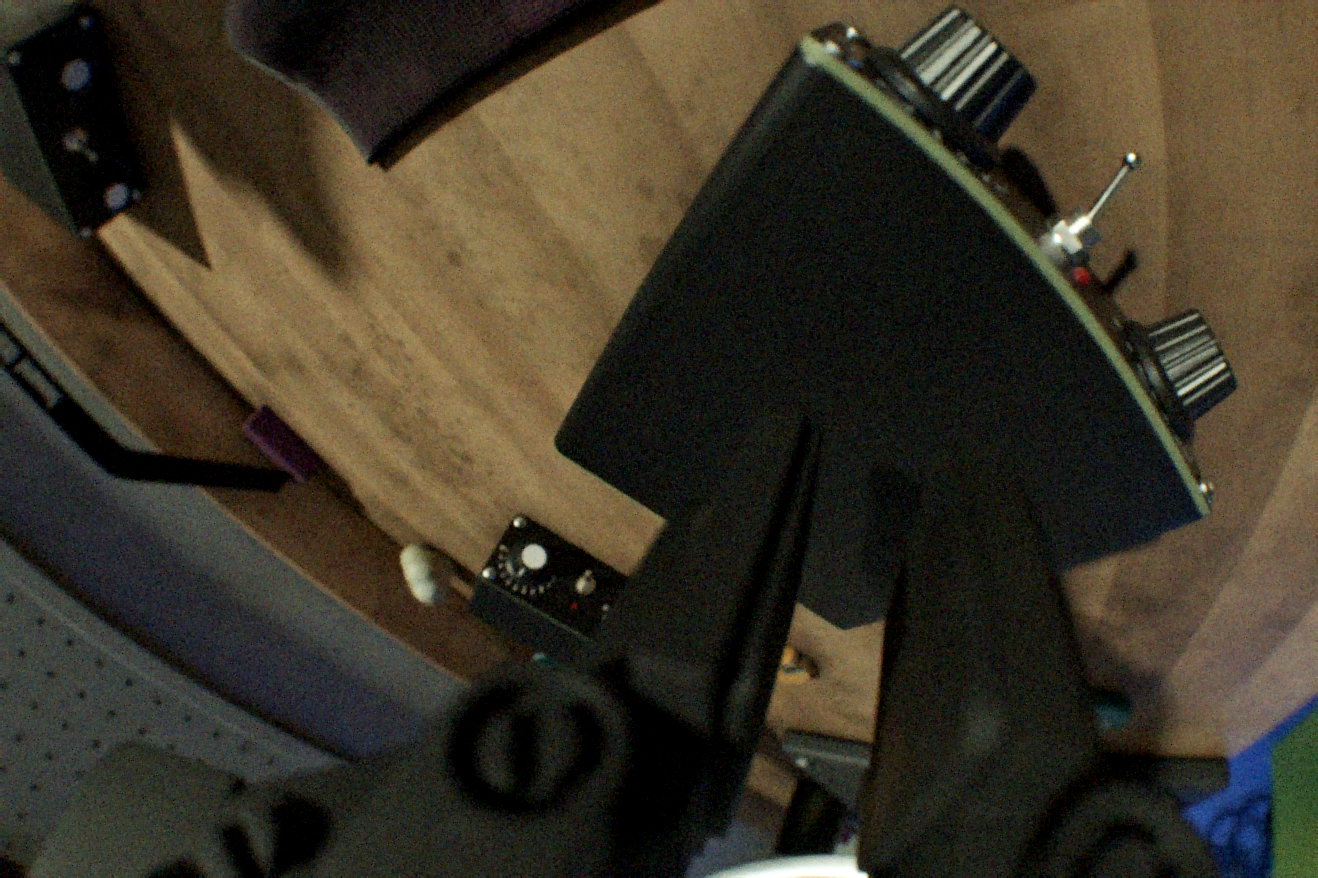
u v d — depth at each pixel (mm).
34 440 195
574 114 88
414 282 147
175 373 264
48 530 204
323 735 359
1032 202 63
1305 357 54
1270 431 69
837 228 54
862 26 58
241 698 309
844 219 53
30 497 194
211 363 275
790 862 442
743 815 894
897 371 67
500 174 106
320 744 355
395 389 205
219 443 292
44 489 202
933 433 72
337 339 191
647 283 73
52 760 179
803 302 65
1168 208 55
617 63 77
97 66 87
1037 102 55
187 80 97
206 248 170
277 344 215
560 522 246
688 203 98
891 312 60
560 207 109
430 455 244
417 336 169
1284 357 58
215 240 163
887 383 69
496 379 173
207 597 296
